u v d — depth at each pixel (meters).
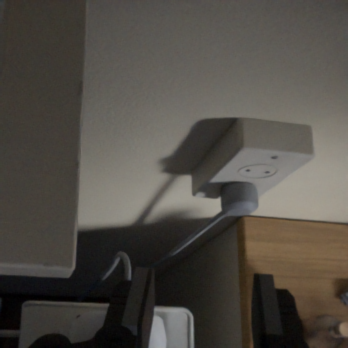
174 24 0.353
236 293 0.753
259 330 0.177
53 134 0.255
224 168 0.506
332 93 0.434
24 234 0.237
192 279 0.944
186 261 0.986
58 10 0.276
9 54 0.263
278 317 0.178
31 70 0.262
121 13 0.343
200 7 0.337
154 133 0.508
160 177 0.617
